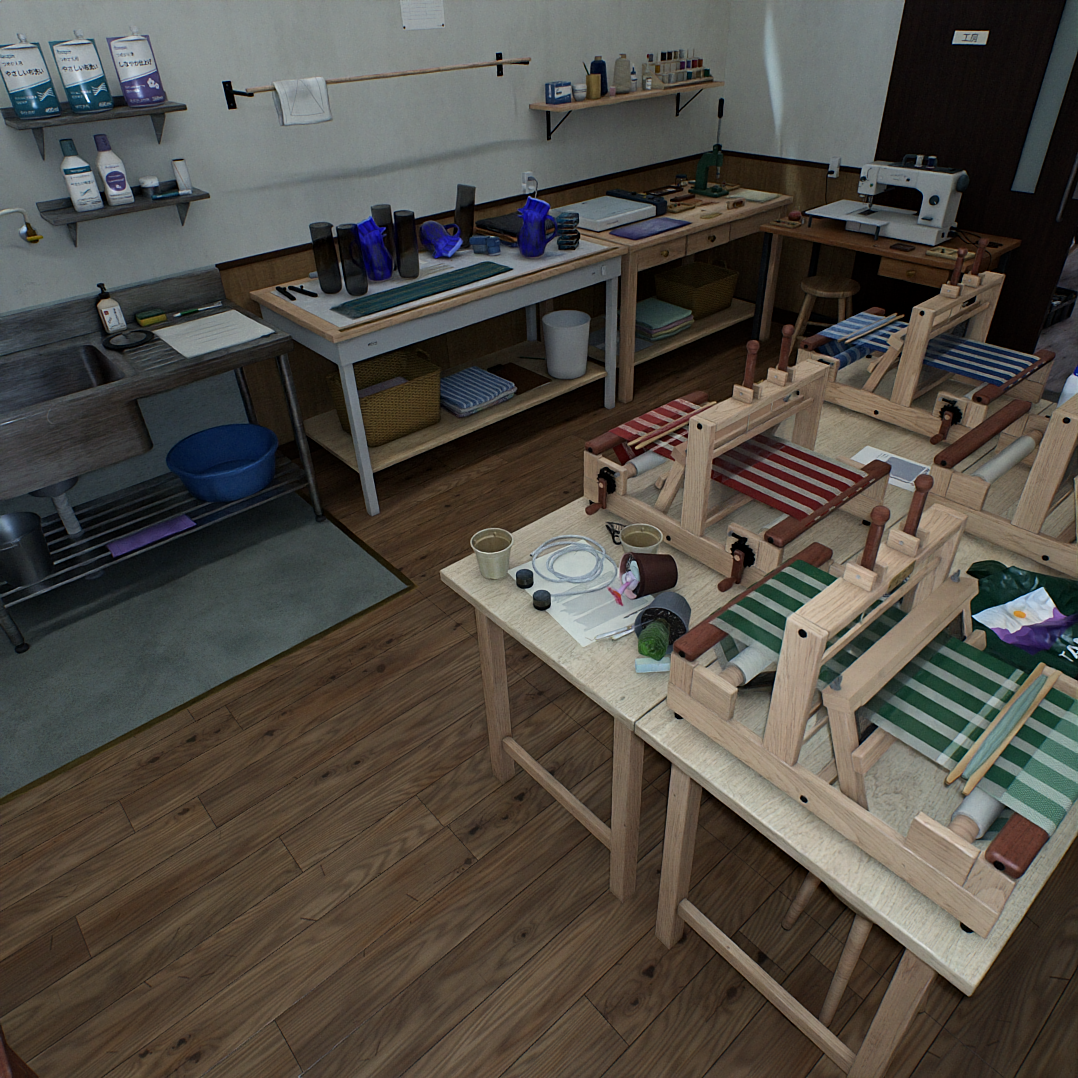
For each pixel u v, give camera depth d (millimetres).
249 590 2876
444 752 2235
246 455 3280
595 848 1971
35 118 2435
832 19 3924
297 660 2565
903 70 3729
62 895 1920
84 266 2791
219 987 1728
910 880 1097
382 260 3185
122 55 2524
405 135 3374
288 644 2630
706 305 4413
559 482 3415
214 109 2853
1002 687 1184
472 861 1954
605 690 1440
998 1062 1555
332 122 3149
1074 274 5409
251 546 3105
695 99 4410
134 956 1791
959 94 3593
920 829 1043
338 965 1758
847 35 3901
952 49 3543
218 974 1751
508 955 1762
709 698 1282
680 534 1736
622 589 1617
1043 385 2244
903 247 3550
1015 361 2146
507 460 3590
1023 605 1574
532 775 1981
